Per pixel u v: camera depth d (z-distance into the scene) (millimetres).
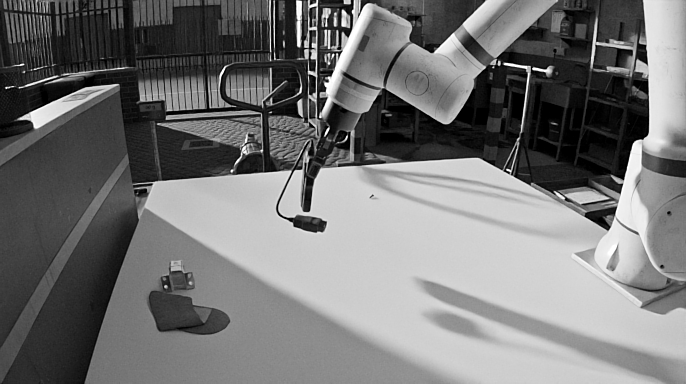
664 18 467
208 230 970
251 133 3028
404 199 1179
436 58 692
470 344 617
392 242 937
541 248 909
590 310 680
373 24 689
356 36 714
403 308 709
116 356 556
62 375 491
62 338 520
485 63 774
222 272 802
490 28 722
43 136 530
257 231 974
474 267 836
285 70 6496
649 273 694
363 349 610
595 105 4386
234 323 658
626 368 530
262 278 788
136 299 698
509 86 5153
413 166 1469
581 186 2445
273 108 1683
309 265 839
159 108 2892
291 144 4893
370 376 557
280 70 6473
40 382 422
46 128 540
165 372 539
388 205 1137
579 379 524
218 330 636
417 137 5089
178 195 1172
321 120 5190
